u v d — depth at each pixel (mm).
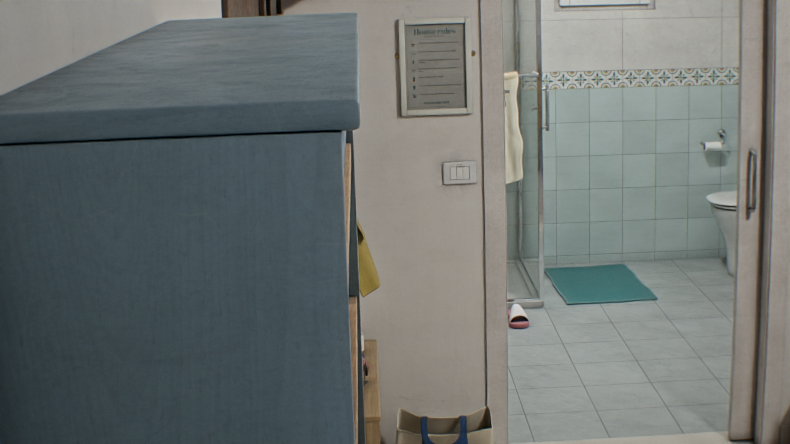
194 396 825
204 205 799
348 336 819
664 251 7576
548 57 7321
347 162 1577
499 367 4642
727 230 7056
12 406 825
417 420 4568
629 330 6264
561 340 6157
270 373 823
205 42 1289
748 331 4731
